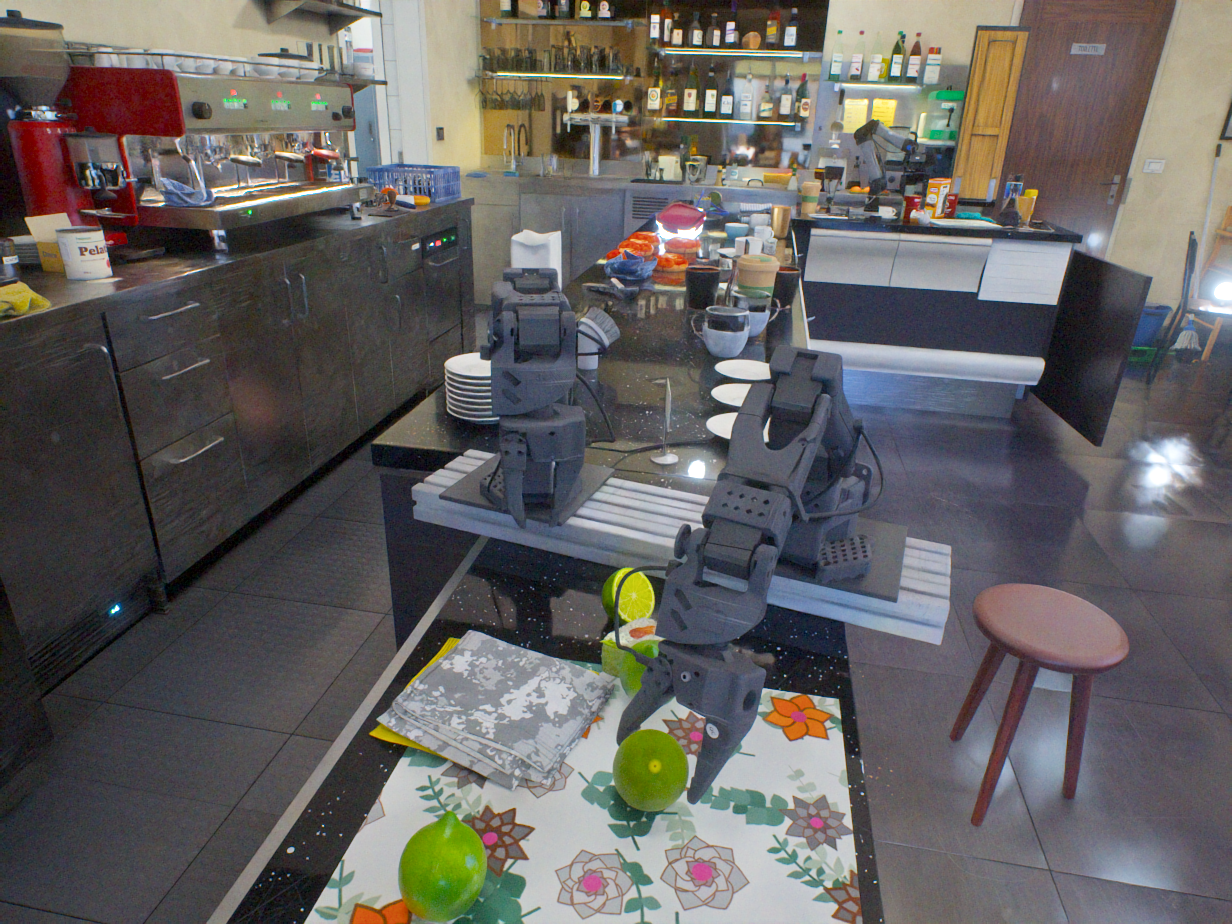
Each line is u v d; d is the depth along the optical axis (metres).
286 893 0.471
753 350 1.600
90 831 1.599
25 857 1.539
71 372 1.840
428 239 3.726
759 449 0.547
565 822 0.524
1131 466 3.526
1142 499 3.214
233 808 1.664
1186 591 2.582
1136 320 3.251
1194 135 5.220
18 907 1.445
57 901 1.458
